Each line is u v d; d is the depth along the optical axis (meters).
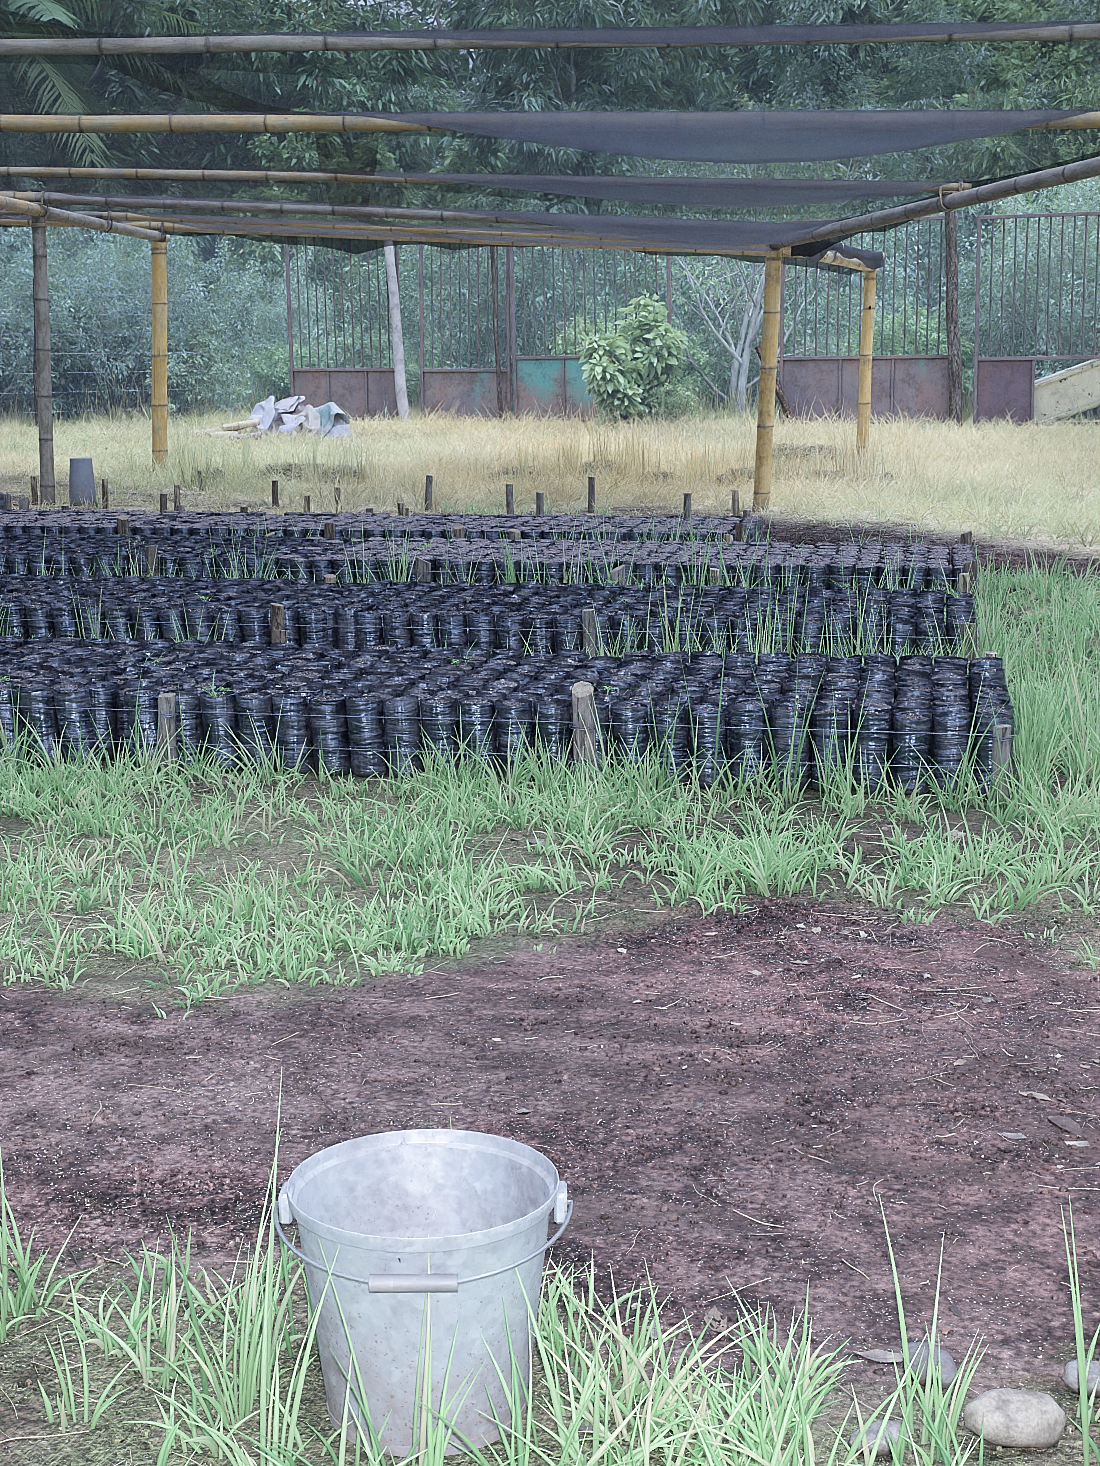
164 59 6.369
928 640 6.001
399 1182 2.032
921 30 5.404
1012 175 9.586
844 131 7.460
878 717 4.548
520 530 9.054
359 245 15.497
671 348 22.654
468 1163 2.029
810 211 10.309
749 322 27.555
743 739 4.612
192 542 8.660
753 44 5.869
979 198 9.655
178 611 6.425
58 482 15.221
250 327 30.808
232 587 7.022
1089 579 8.671
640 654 5.495
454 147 8.788
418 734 4.779
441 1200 2.037
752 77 6.093
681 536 8.894
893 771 4.585
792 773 4.605
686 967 3.317
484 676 5.131
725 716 4.660
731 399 26.792
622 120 8.004
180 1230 2.343
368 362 29.216
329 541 8.638
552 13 5.180
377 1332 1.832
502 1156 2.010
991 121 6.417
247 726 4.823
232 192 11.111
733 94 6.176
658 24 5.296
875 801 4.514
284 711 4.796
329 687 5.039
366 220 12.842
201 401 27.505
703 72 6.086
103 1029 3.033
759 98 6.186
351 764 4.820
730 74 6.087
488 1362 1.858
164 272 15.495
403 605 6.531
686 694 4.881
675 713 4.634
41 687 4.988
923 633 6.005
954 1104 2.717
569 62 6.099
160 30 5.683
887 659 5.328
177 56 6.331
